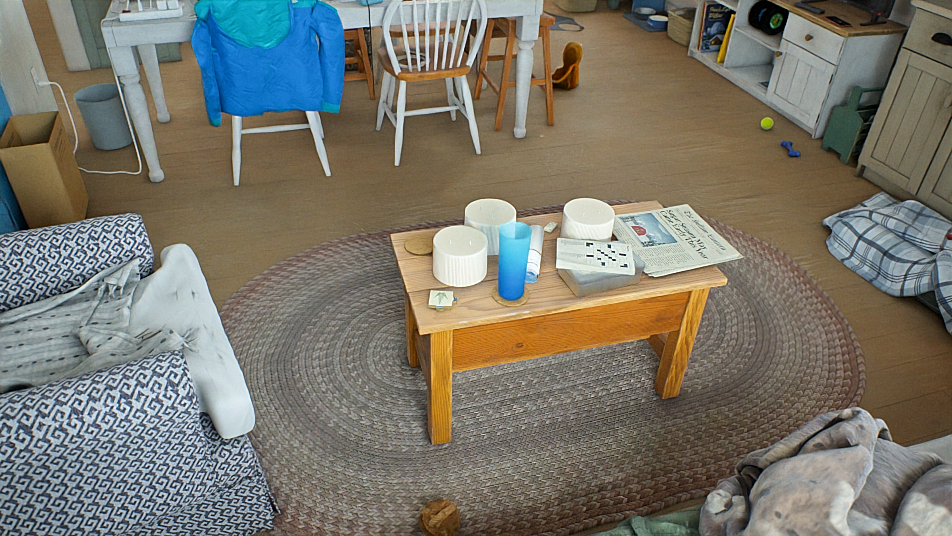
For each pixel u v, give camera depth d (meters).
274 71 2.969
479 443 2.053
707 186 3.329
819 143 3.740
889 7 3.414
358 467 1.974
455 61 3.341
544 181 3.328
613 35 5.088
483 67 3.956
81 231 1.850
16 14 3.103
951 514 1.116
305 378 2.246
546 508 1.883
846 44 3.462
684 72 4.528
